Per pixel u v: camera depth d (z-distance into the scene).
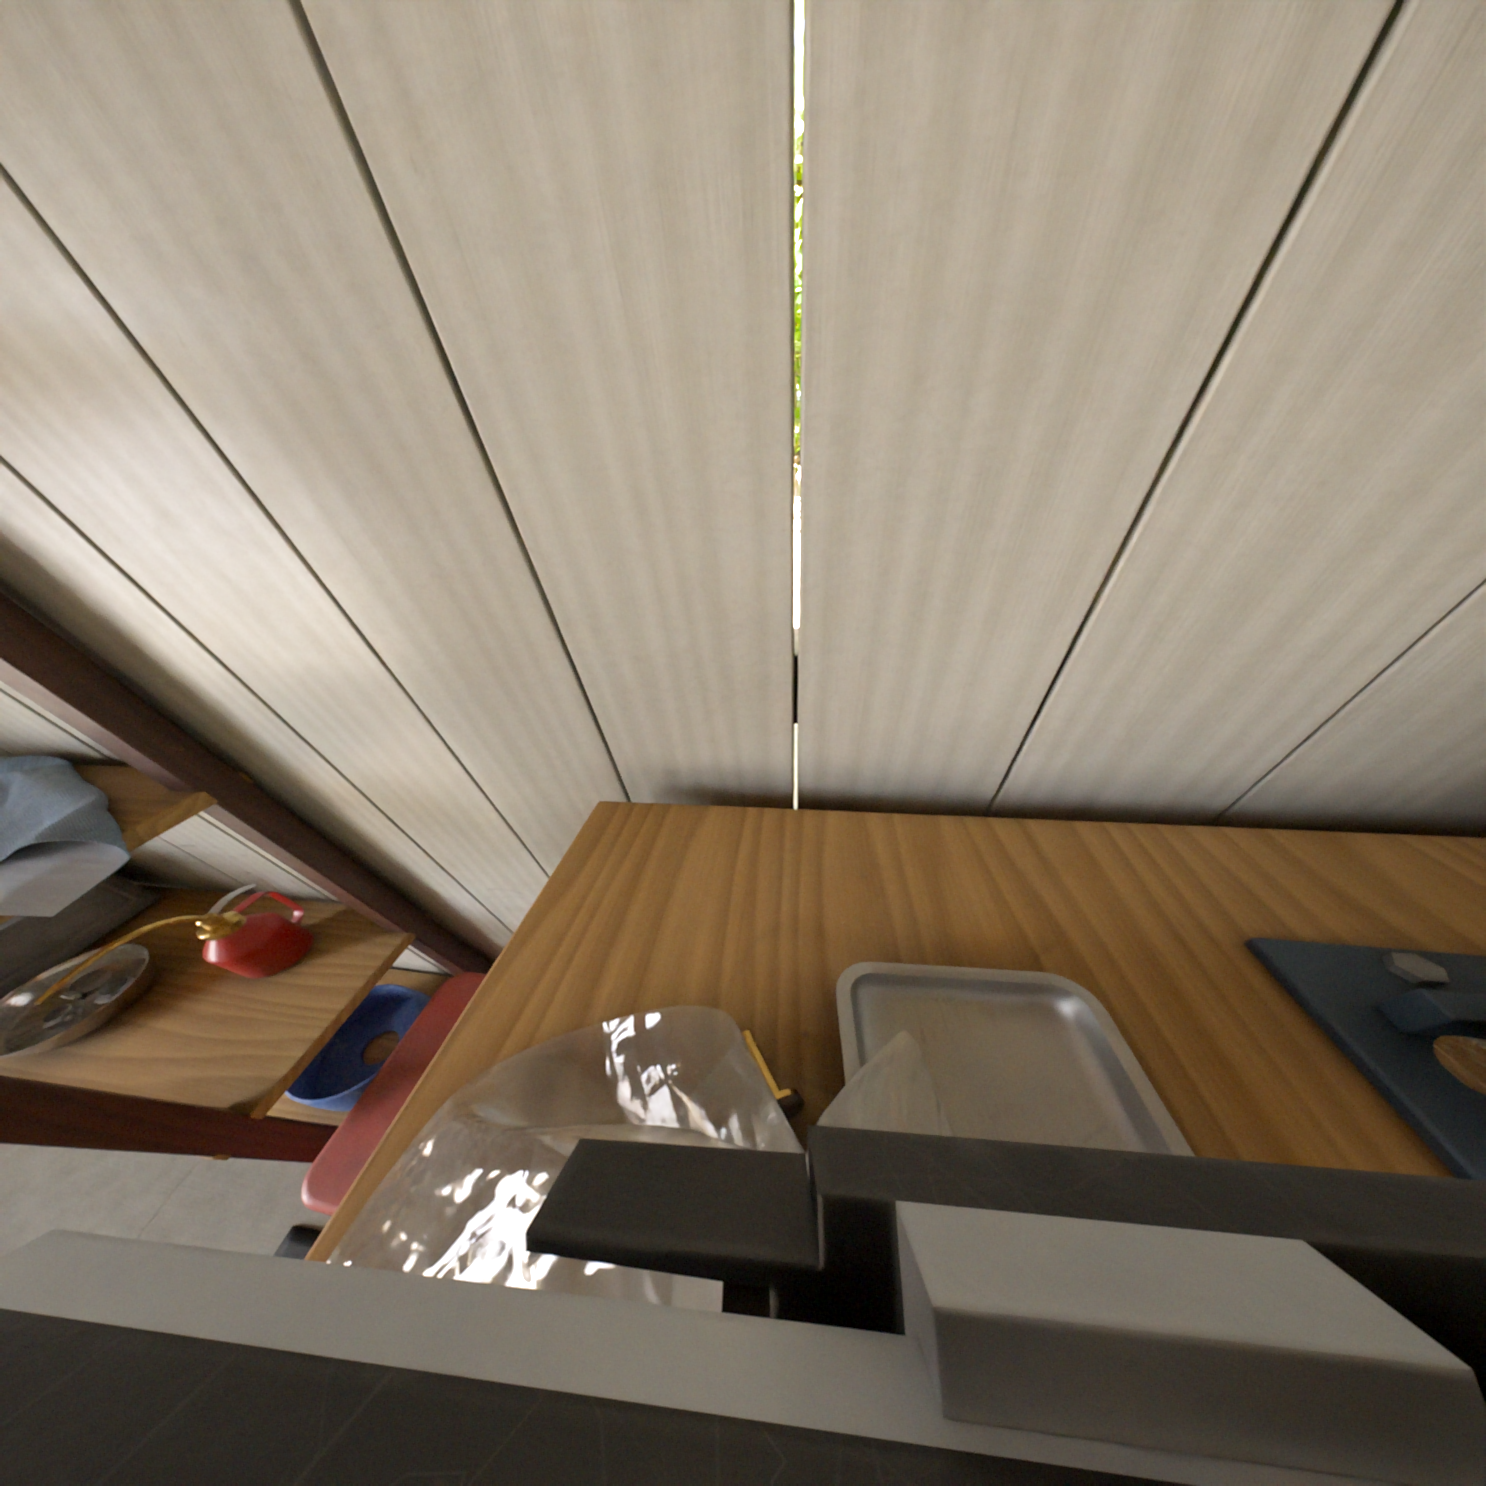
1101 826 0.273
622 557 0.229
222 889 0.724
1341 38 0.109
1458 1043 0.139
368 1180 0.157
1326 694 0.227
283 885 0.667
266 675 0.335
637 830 0.305
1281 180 0.124
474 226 0.152
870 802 0.339
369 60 0.131
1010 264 0.142
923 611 0.226
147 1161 0.761
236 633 0.308
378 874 0.584
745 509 0.204
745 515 0.206
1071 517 0.188
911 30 0.116
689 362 0.170
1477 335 0.138
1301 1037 0.171
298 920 0.627
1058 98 0.120
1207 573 0.196
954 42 0.116
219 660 0.332
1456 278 0.131
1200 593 0.202
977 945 0.214
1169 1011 0.182
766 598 0.234
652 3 0.119
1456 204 0.123
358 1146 0.447
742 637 0.252
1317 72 0.112
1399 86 0.112
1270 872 0.235
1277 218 0.128
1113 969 0.199
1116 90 0.118
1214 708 0.242
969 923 0.224
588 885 0.266
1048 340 0.152
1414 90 0.112
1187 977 0.193
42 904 0.299
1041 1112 0.155
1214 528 0.184
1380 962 0.185
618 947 0.229
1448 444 0.157
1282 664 0.220
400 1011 0.842
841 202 0.138
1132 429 0.166
